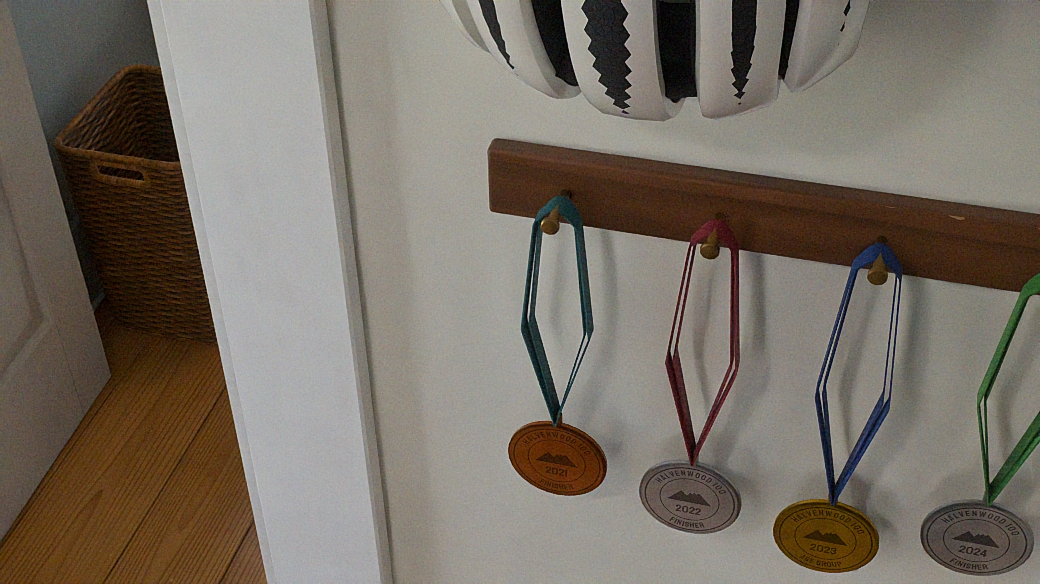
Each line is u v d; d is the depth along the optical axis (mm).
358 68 765
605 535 957
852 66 684
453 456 947
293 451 959
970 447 819
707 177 735
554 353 861
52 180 2308
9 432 2285
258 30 743
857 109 699
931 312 765
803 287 778
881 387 808
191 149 809
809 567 874
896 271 710
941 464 833
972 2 648
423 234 828
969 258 720
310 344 887
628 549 959
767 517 902
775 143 724
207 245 883
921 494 853
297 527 1013
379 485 979
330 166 790
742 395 841
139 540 2315
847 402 822
